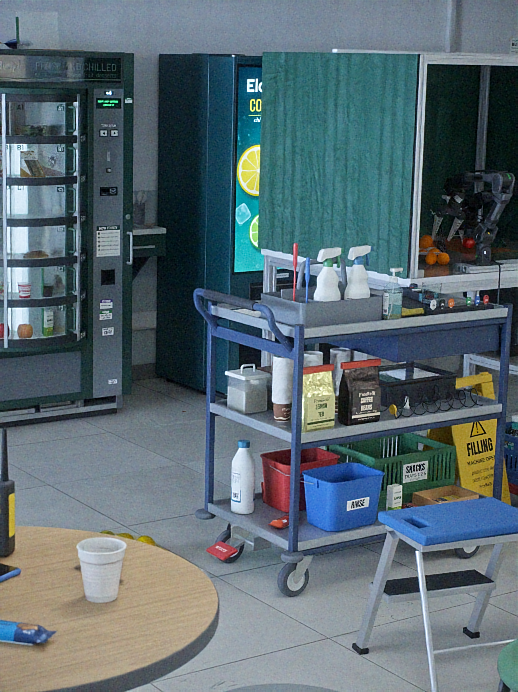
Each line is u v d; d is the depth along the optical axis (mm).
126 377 7437
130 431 7217
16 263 6817
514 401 8072
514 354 9318
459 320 5173
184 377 8119
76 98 6868
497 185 6541
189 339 8039
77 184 6951
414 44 9098
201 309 5129
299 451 4862
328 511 5089
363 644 4555
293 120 7008
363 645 4558
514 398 8145
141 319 8265
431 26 9151
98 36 7858
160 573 2199
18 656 1884
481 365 8134
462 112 7969
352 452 5463
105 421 7402
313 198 6916
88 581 2069
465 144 8020
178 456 6785
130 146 7219
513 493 5946
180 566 2231
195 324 7973
